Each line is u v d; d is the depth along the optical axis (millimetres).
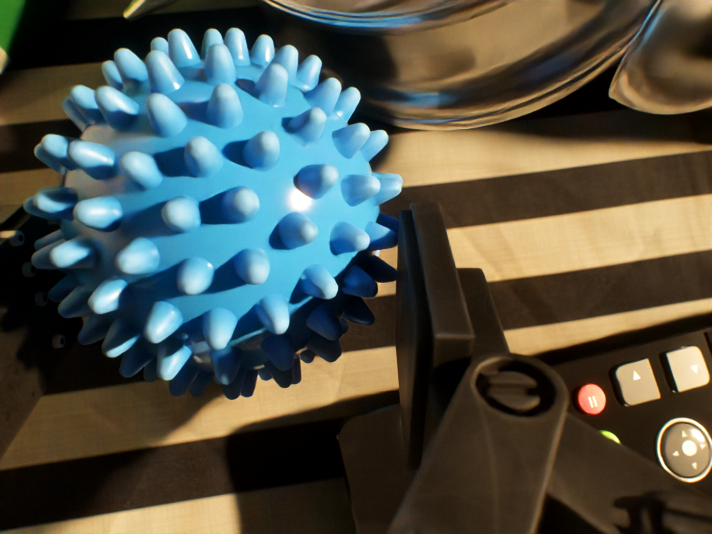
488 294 89
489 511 52
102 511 128
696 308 151
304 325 93
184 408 134
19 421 96
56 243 90
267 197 81
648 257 153
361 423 117
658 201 157
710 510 55
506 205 152
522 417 61
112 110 81
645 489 60
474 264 148
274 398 136
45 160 93
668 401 126
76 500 128
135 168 75
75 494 128
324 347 99
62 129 146
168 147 80
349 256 92
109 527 127
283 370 90
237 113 81
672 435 123
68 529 126
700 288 152
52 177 143
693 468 122
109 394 133
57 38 151
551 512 60
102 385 133
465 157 154
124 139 82
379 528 114
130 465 130
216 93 78
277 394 136
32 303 100
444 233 90
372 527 113
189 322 85
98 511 128
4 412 92
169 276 81
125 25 153
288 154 84
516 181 154
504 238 150
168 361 87
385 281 103
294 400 136
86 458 130
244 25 156
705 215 157
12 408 94
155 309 82
